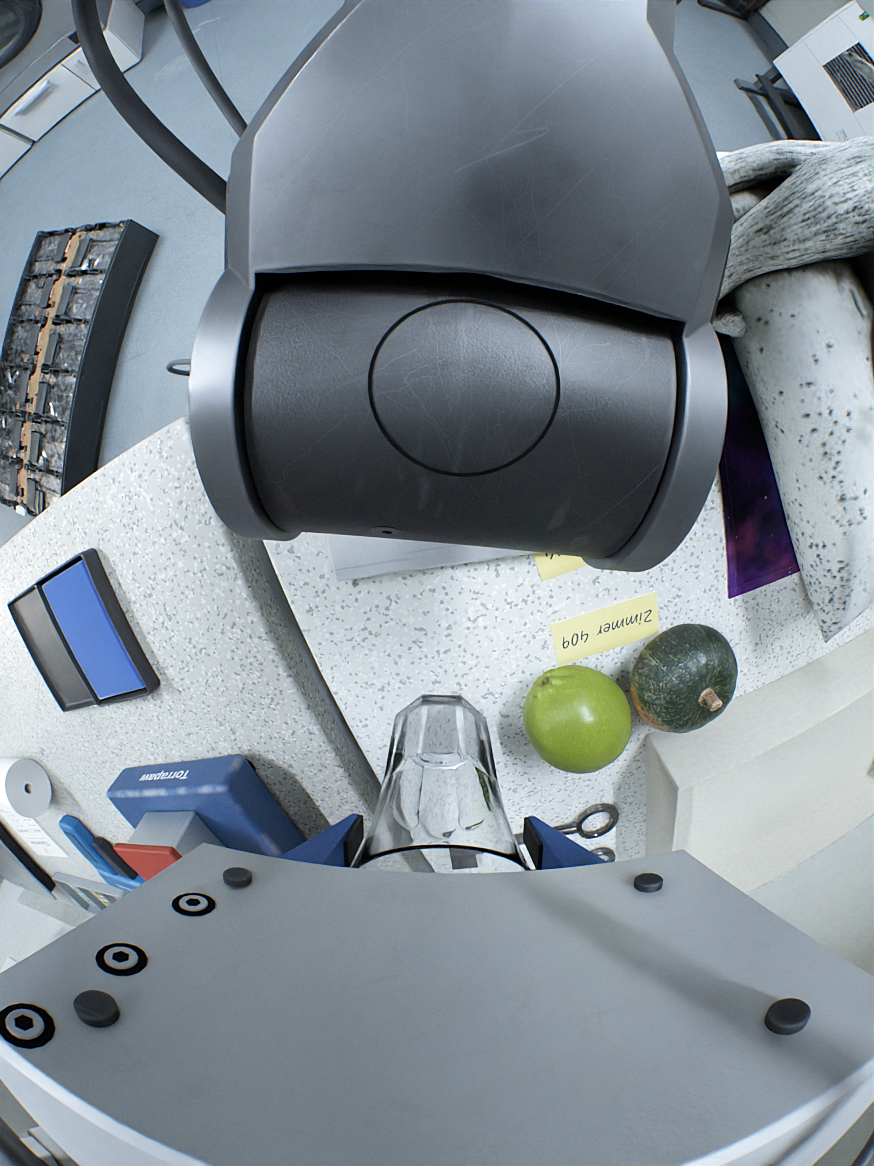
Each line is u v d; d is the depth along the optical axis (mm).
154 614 237
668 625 251
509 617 245
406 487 62
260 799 265
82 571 210
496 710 267
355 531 75
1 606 230
